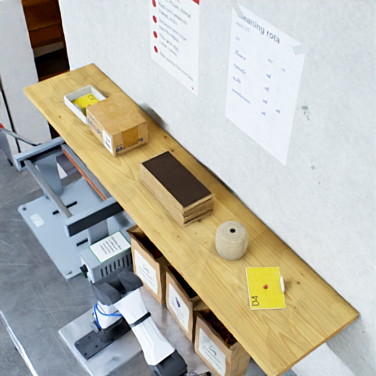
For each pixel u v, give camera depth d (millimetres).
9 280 1926
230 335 1625
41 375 1693
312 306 1245
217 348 1582
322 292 1270
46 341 1770
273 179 1297
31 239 2050
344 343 1348
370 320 1221
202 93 1394
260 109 1220
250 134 1294
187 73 1411
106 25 1685
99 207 1809
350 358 1355
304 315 1229
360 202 1082
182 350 1754
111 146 1541
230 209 1440
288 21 1032
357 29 908
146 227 1396
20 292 1894
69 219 1772
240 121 1305
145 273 1833
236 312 1232
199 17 1262
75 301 1872
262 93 1189
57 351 1747
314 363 1517
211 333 1567
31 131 3456
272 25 1071
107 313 1545
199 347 1699
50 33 4411
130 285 1391
